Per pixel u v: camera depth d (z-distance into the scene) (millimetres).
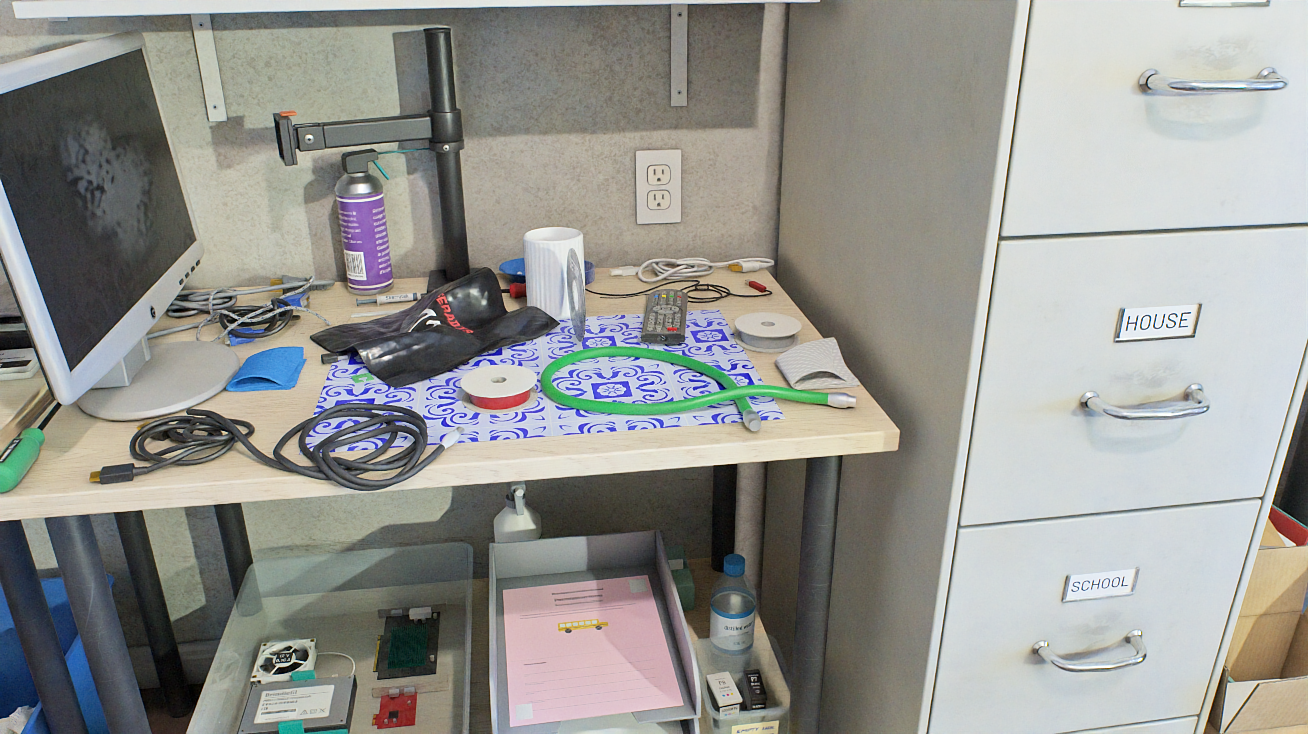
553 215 1515
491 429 1036
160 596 1580
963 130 910
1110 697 1142
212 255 1461
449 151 1371
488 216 1500
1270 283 945
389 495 1666
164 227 1200
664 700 1237
